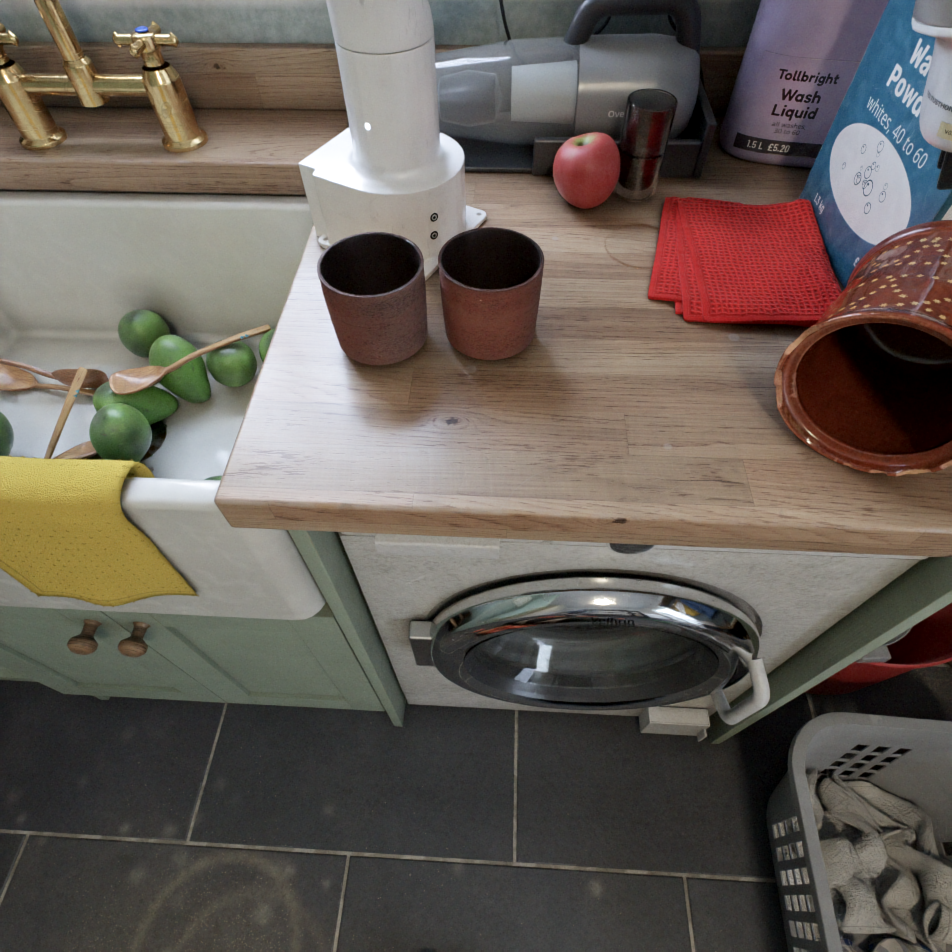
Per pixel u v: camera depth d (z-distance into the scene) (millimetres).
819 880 818
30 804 1122
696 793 1119
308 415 472
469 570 674
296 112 771
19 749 1178
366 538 624
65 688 1082
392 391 486
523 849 1071
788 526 412
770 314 519
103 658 938
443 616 748
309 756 1164
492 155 690
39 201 737
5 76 666
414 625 794
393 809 1110
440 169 539
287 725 1198
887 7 489
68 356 884
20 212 748
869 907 962
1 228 768
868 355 487
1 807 1120
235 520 447
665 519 415
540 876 1047
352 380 494
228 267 797
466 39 715
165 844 1083
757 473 434
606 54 608
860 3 550
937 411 428
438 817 1101
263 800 1121
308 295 558
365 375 497
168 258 791
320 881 1047
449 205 550
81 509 473
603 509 418
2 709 1222
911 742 961
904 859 1015
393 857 1068
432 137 519
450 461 444
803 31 577
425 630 790
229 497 428
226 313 861
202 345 893
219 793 1129
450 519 428
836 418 449
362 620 784
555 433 458
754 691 738
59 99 779
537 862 1060
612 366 499
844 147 547
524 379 492
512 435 458
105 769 1155
